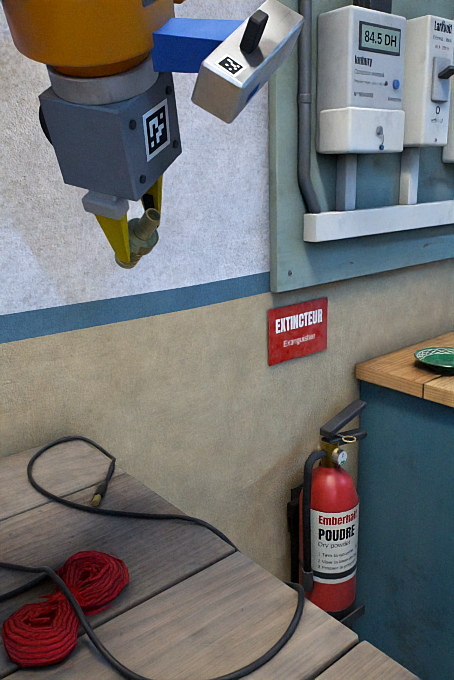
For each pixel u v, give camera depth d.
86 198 0.419
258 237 0.953
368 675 0.406
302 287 1.013
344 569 1.066
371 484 1.235
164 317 0.866
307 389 1.105
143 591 0.494
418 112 1.040
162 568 0.522
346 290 1.122
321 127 0.942
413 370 1.132
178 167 0.831
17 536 0.575
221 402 0.973
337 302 1.112
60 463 0.719
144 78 0.362
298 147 0.934
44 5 0.306
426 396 1.064
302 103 0.910
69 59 0.325
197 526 0.583
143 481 0.902
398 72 0.955
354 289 1.137
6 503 0.634
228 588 0.494
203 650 0.431
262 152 0.924
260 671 0.411
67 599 0.451
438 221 1.185
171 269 0.857
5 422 0.743
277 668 0.413
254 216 0.939
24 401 0.753
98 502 0.620
